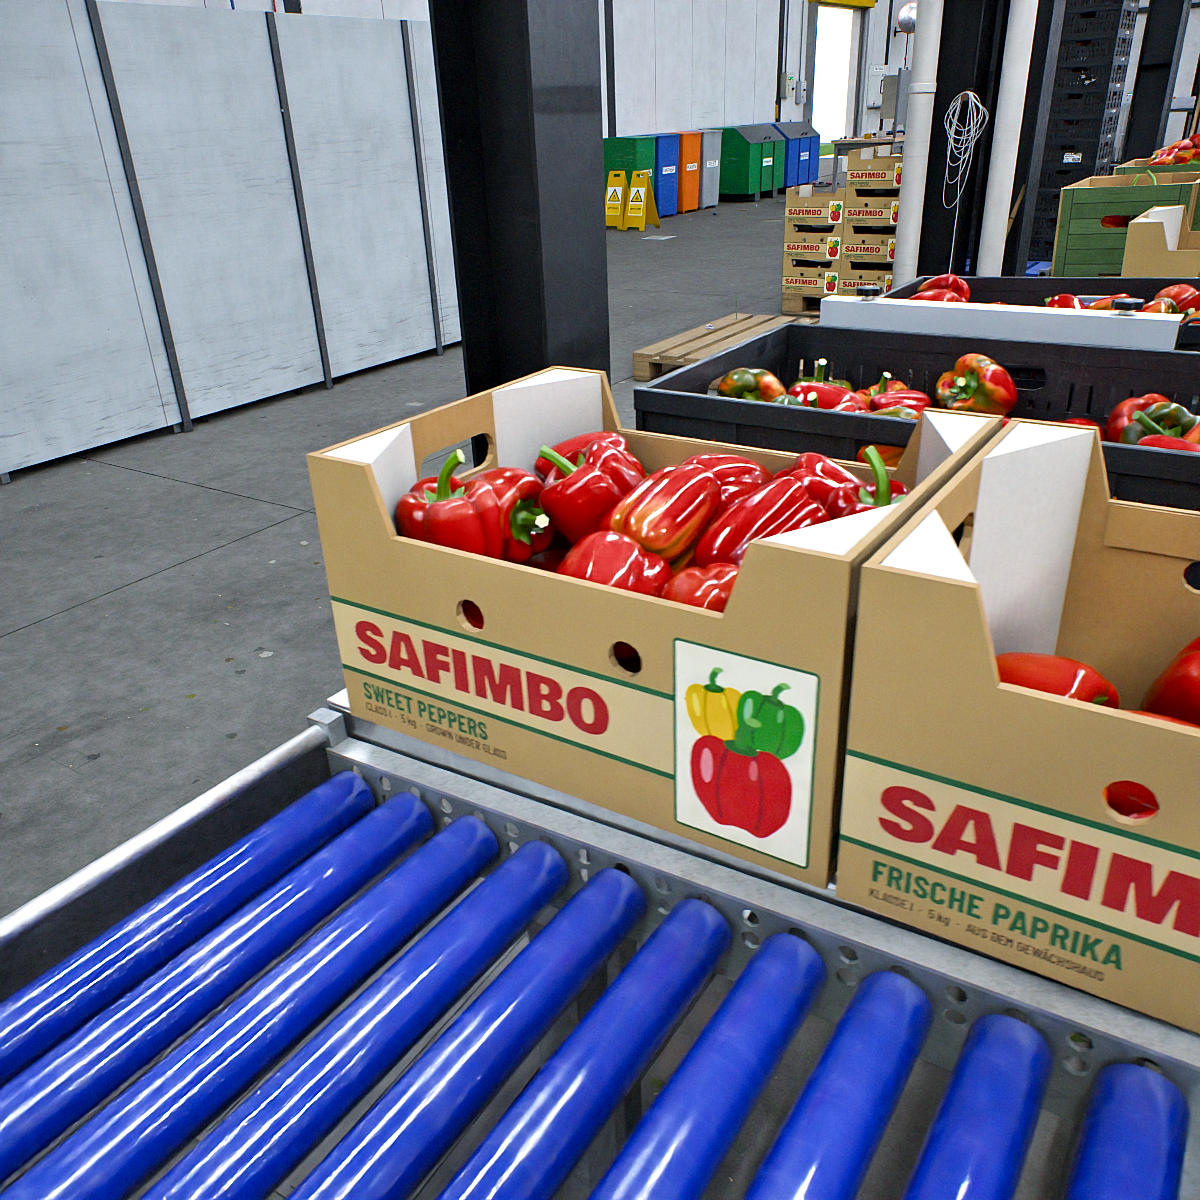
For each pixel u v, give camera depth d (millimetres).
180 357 4797
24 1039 599
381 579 733
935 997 580
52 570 3428
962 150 6198
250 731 2480
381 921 659
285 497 4003
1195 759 465
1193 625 723
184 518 3832
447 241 6098
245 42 4741
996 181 5943
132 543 3622
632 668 719
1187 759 467
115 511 3928
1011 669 703
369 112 5416
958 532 709
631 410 4958
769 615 563
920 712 532
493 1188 482
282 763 792
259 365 5172
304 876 697
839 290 6729
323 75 5130
